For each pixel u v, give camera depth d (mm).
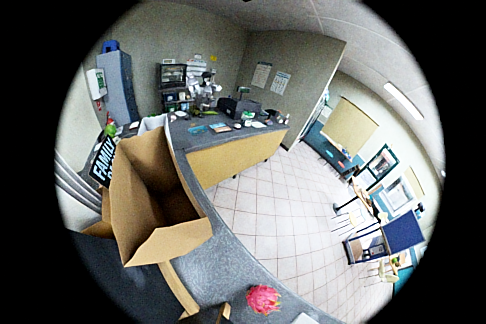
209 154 779
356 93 1718
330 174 2748
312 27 735
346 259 907
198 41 1326
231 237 327
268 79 2248
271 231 1166
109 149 143
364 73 998
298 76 1707
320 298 470
